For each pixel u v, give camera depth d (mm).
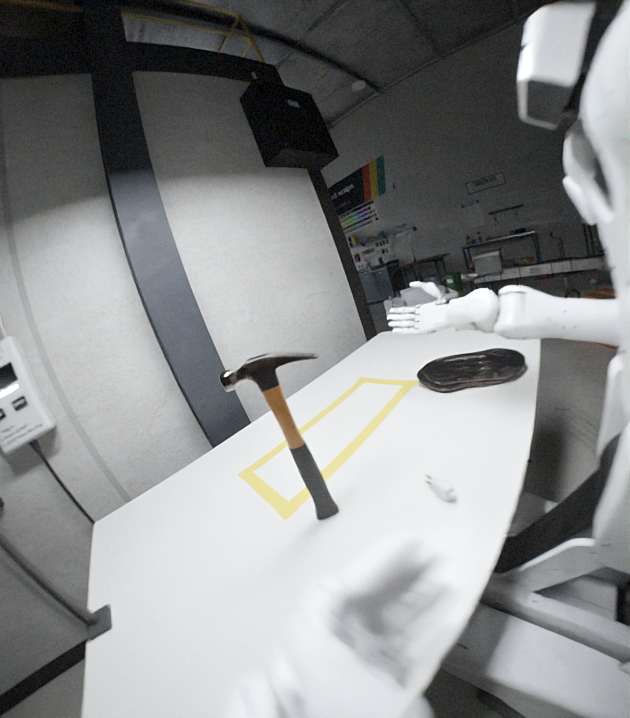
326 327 1555
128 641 191
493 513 285
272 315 1309
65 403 679
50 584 181
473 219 4540
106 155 652
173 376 976
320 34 2337
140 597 283
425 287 596
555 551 224
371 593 63
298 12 1827
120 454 803
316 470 386
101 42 486
